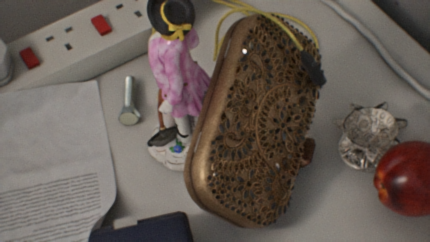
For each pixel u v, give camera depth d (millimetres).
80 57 906
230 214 754
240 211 752
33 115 899
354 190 820
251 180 764
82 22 938
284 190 787
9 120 892
